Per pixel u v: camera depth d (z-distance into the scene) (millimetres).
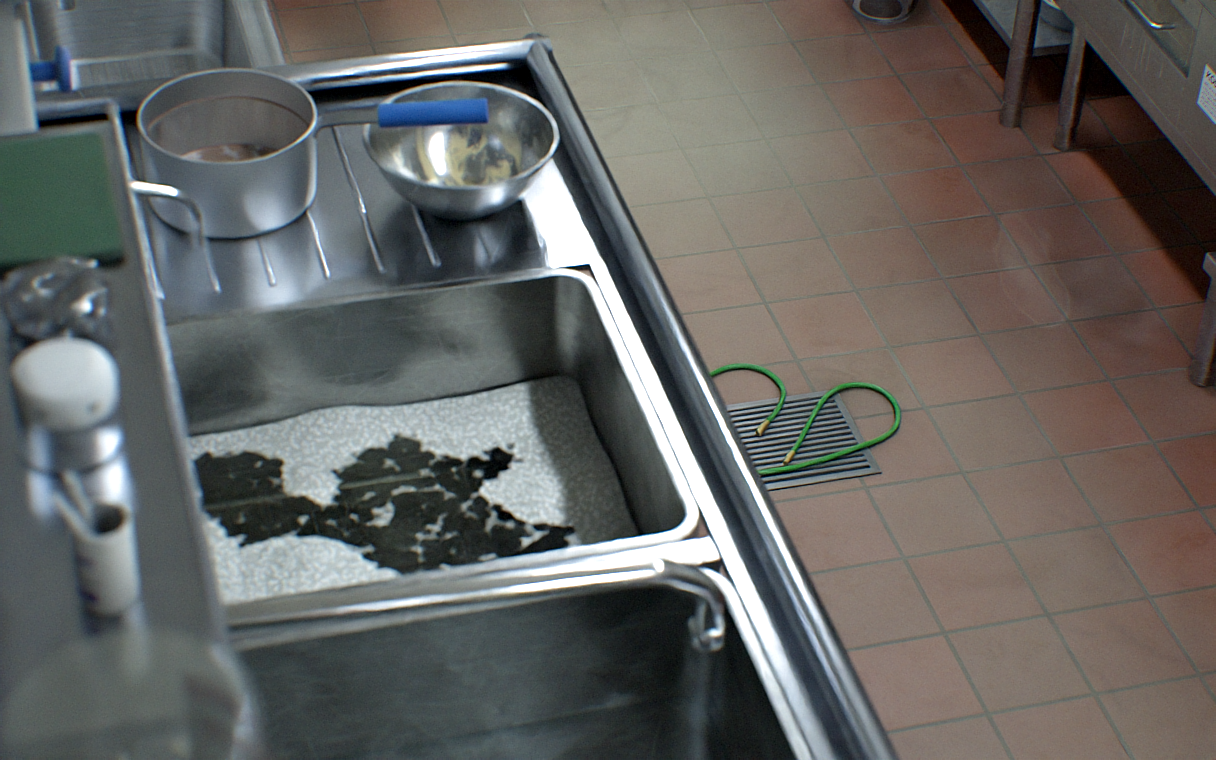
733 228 4014
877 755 1844
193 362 2330
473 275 2380
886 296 3879
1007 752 3101
